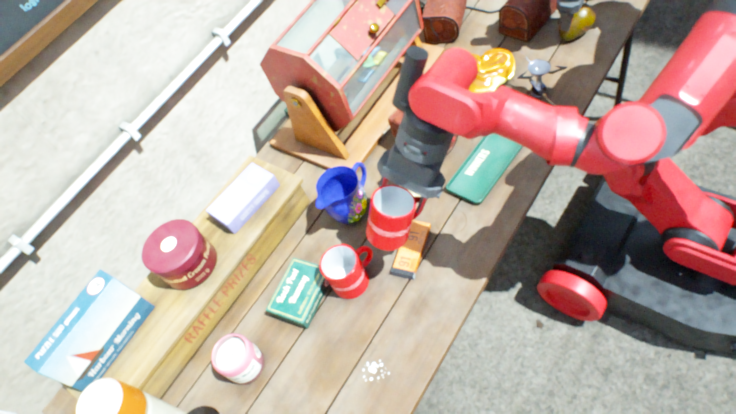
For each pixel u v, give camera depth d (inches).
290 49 45.21
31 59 37.82
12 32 36.63
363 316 43.74
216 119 54.44
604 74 51.01
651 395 61.63
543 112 29.30
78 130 43.32
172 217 54.38
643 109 26.76
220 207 46.55
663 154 26.94
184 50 48.61
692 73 26.89
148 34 45.25
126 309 42.06
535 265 73.46
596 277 62.44
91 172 44.46
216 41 49.96
